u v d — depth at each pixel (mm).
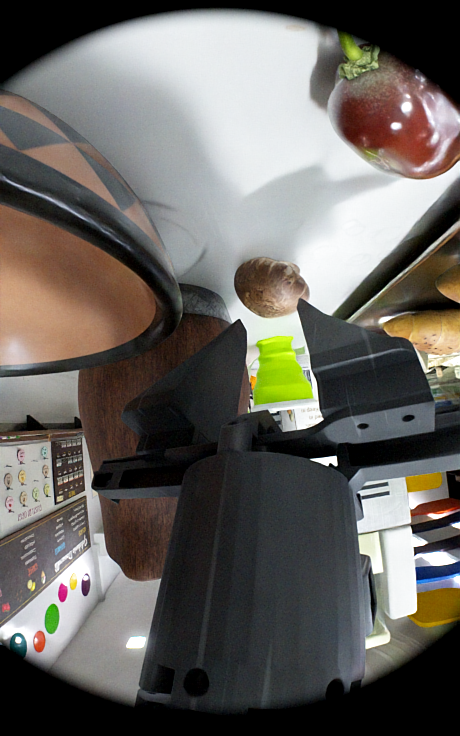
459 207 147
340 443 97
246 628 56
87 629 3053
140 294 103
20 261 113
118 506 178
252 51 71
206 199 131
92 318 133
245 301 188
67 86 73
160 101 84
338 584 64
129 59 69
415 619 2120
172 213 137
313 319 121
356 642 59
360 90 62
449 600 2328
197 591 64
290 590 60
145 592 3887
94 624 3158
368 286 250
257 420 99
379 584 705
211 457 89
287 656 52
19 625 2123
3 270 116
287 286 167
